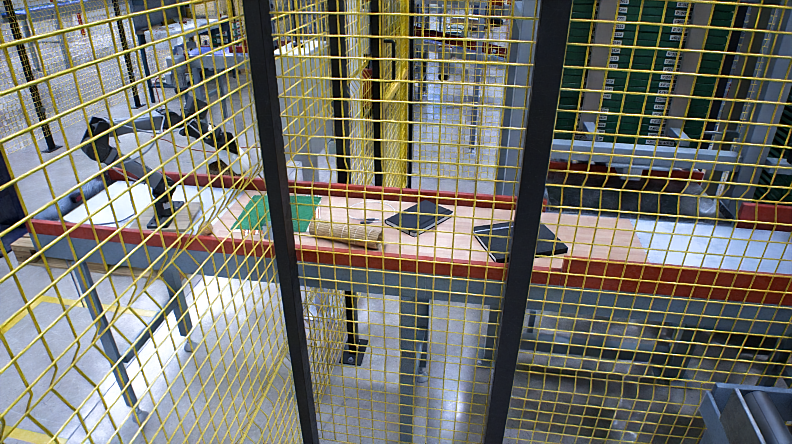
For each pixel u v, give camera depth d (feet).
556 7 3.330
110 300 9.377
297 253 5.099
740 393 4.064
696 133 6.570
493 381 5.059
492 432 5.423
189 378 7.708
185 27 20.236
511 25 3.571
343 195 6.403
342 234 5.325
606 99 6.588
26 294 9.497
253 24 3.687
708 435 4.721
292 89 6.742
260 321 8.904
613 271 4.604
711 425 4.428
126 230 5.361
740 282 4.441
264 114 4.023
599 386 7.577
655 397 7.365
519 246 4.259
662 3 5.908
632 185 6.704
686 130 6.575
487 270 4.613
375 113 8.534
